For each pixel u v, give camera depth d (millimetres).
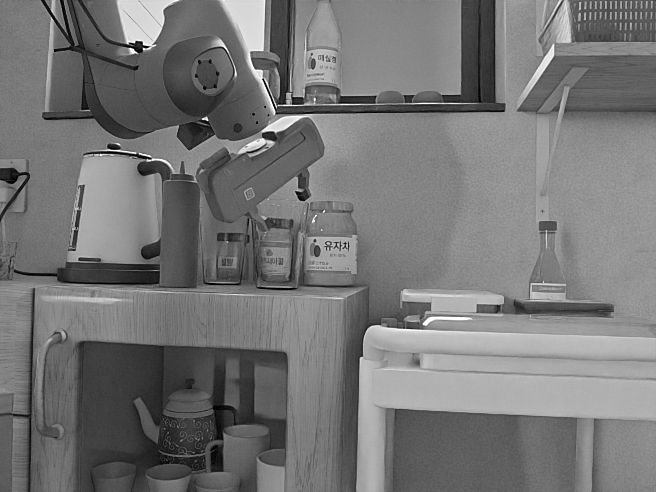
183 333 722
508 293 1091
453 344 520
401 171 1130
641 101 1000
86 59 678
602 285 1066
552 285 959
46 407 746
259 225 822
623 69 846
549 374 572
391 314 1122
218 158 753
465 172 1111
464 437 1093
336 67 1208
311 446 692
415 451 1105
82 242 900
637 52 787
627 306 1058
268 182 797
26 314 757
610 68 844
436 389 578
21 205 1239
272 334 705
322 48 1196
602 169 1074
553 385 561
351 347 782
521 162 1096
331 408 691
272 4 1336
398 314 1120
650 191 1059
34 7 1265
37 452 746
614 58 803
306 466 692
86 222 904
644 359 498
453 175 1115
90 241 896
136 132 702
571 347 505
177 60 617
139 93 639
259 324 708
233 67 678
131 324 732
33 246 1241
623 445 1049
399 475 1108
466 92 1292
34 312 757
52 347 748
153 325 728
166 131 1205
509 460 1079
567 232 1079
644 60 805
